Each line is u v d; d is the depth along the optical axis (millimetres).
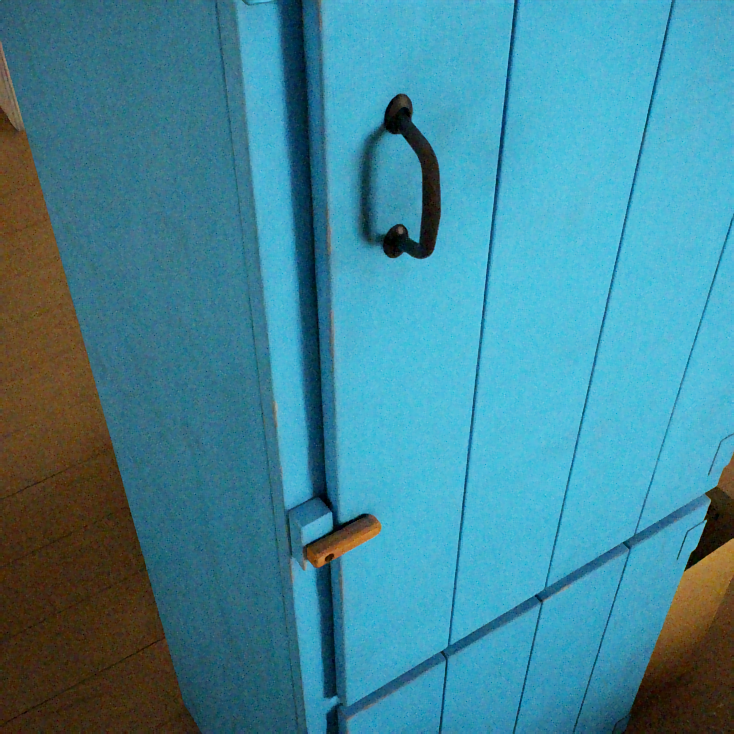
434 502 899
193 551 1195
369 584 929
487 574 1048
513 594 1115
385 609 976
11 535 2076
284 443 767
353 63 557
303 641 972
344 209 621
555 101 661
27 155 2824
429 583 991
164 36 612
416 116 605
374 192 626
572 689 1426
